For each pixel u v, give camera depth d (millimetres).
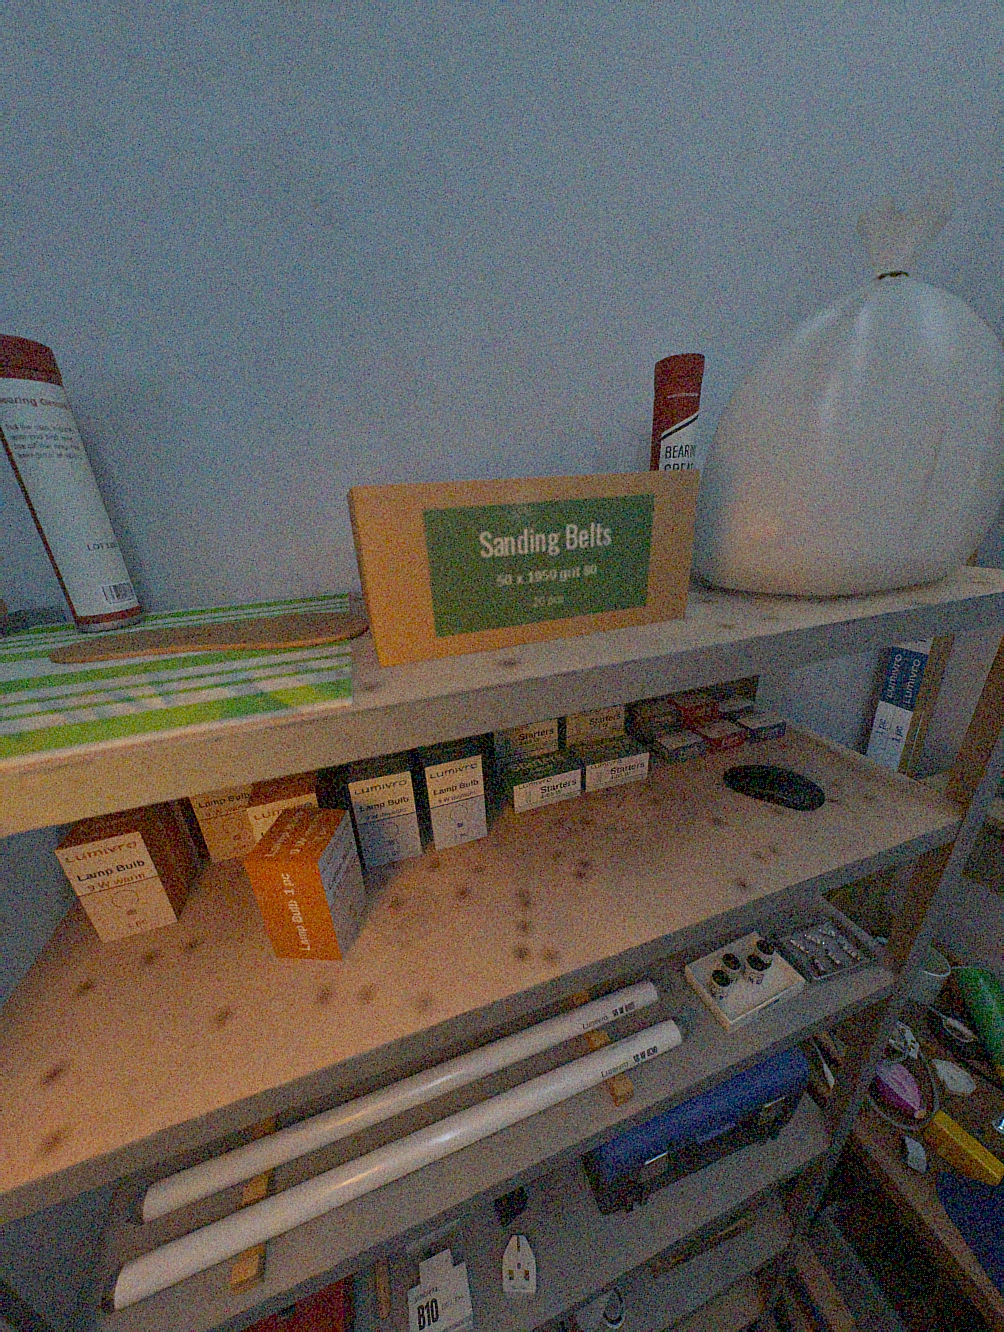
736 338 605
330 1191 406
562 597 308
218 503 484
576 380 558
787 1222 874
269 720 222
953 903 949
